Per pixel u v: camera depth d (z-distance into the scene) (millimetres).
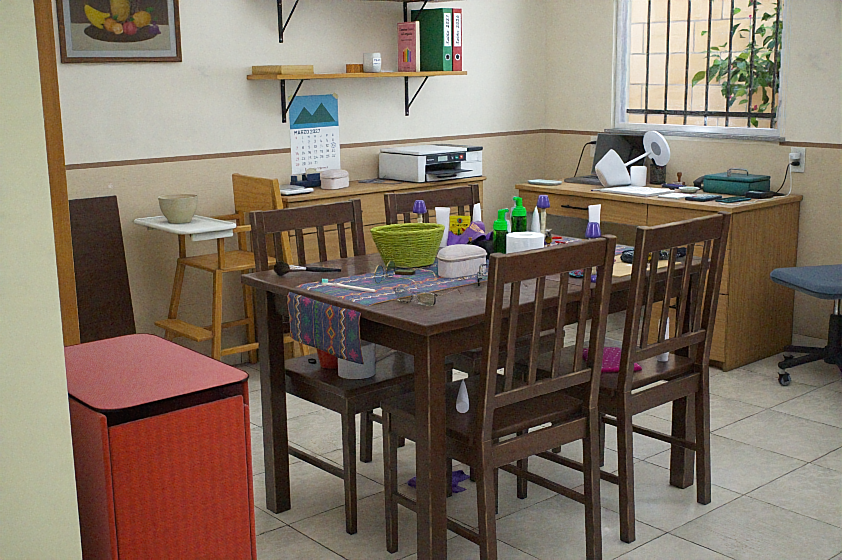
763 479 3409
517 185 5339
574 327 5391
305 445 3773
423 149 5018
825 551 2906
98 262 4220
